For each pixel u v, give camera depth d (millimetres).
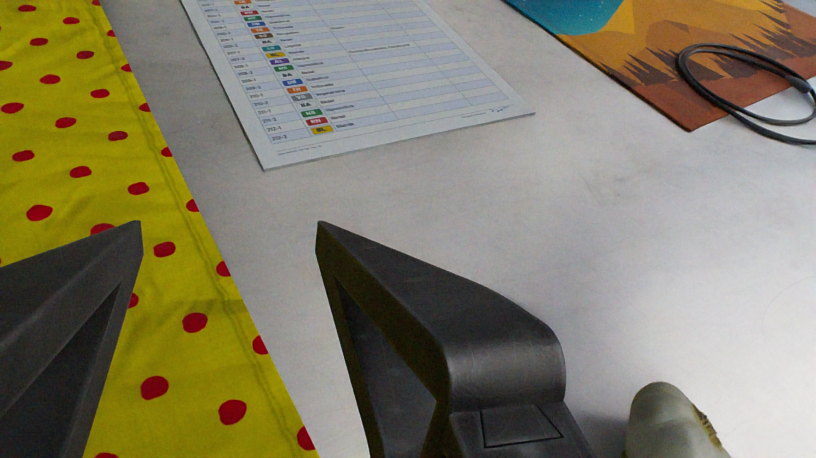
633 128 422
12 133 314
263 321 258
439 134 377
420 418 110
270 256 285
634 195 366
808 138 454
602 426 249
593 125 416
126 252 120
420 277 104
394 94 397
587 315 291
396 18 477
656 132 424
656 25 556
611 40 516
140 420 218
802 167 422
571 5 556
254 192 314
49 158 305
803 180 410
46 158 304
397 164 350
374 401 111
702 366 280
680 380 272
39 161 302
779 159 425
